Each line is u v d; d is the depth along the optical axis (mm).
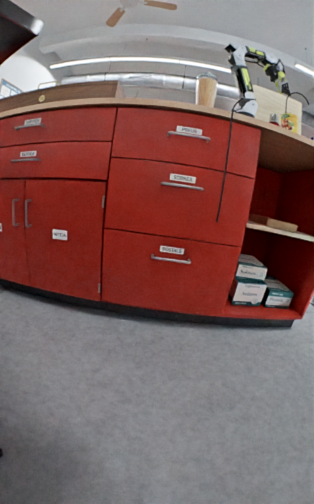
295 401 435
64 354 578
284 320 859
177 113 566
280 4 816
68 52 2256
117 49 2317
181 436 359
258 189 1166
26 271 780
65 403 403
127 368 576
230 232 684
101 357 603
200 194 650
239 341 762
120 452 301
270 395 477
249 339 776
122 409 424
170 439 349
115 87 570
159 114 571
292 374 556
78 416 375
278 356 661
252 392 497
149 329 797
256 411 424
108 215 688
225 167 573
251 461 271
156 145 606
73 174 647
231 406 451
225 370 599
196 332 810
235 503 172
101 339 692
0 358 471
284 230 739
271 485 195
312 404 406
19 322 667
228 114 537
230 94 2675
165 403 460
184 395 493
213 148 598
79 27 1625
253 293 874
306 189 862
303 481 179
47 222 706
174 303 783
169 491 214
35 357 528
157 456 301
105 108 568
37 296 880
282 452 275
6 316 676
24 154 623
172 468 271
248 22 1283
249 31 1450
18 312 725
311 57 1452
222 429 376
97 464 260
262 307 886
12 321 660
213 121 567
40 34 1590
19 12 55
